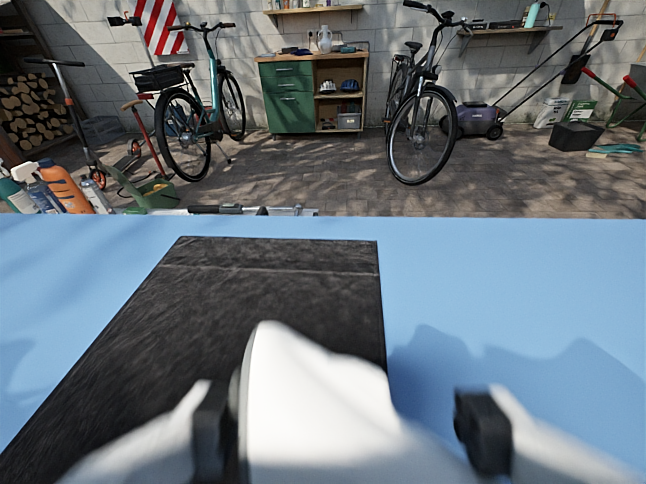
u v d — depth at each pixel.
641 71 2.642
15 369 0.263
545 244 0.369
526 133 3.073
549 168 2.380
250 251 0.378
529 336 0.266
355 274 0.335
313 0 2.759
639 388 0.226
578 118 3.081
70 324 0.301
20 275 0.367
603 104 3.159
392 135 2.353
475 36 2.848
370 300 0.303
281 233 0.414
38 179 2.684
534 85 3.089
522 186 2.158
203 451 0.078
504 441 0.072
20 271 0.374
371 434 0.071
